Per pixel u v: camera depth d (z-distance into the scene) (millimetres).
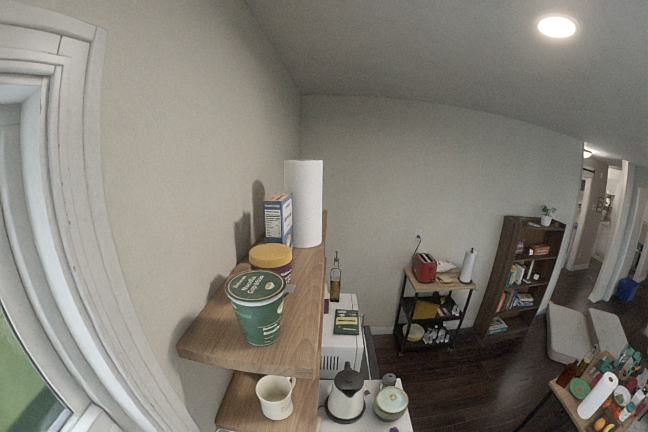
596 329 1446
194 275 430
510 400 1332
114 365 197
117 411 217
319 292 531
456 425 1276
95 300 181
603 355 741
